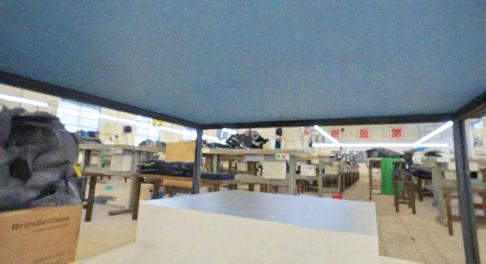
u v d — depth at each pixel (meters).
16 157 0.856
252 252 0.341
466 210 0.922
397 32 0.427
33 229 0.889
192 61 0.586
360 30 0.425
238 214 0.375
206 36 0.468
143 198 3.854
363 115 1.091
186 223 0.397
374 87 0.716
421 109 0.946
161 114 1.238
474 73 0.590
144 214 0.439
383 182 4.622
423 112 0.992
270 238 0.333
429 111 0.972
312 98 0.857
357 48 0.489
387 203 4.424
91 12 0.407
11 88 8.981
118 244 1.717
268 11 0.384
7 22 0.453
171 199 0.496
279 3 0.364
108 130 3.118
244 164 5.585
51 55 0.587
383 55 0.514
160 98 0.943
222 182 2.004
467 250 0.904
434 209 3.955
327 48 0.494
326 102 0.901
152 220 0.428
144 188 5.248
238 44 0.494
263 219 0.347
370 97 0.816
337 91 0.767
